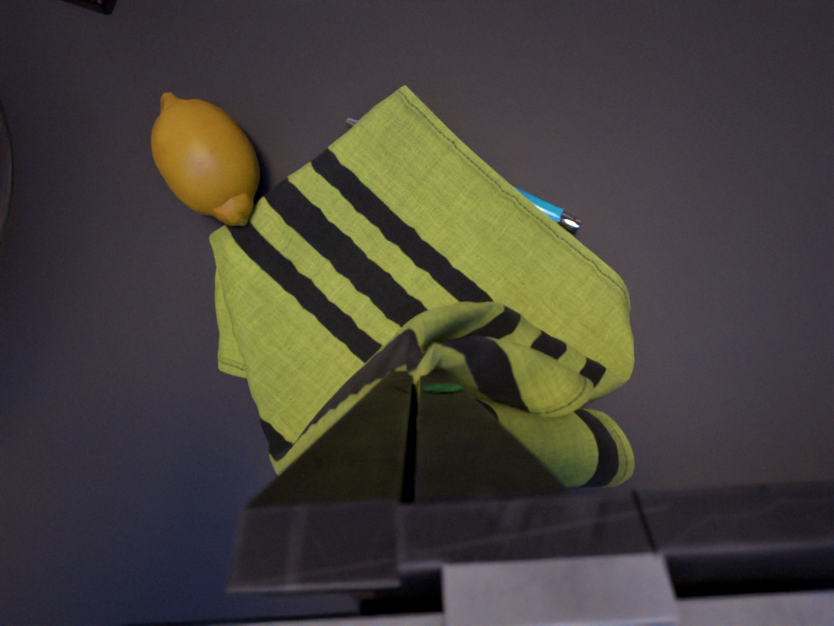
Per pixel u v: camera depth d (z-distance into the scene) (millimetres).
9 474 344
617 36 323
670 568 66
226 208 310
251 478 328
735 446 300
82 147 355
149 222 347
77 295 348
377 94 337
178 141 296
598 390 278
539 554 63
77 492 339
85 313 347
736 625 63
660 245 312
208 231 342
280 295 324
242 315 319
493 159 326
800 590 73
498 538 64
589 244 316
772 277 304
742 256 307
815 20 312
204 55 351
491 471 81
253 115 344
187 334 339
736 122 313
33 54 364
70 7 364
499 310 232
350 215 326
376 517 71
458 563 63
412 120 311
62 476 341
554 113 324
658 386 307
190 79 351
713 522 65
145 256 345
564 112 323
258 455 328
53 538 338
